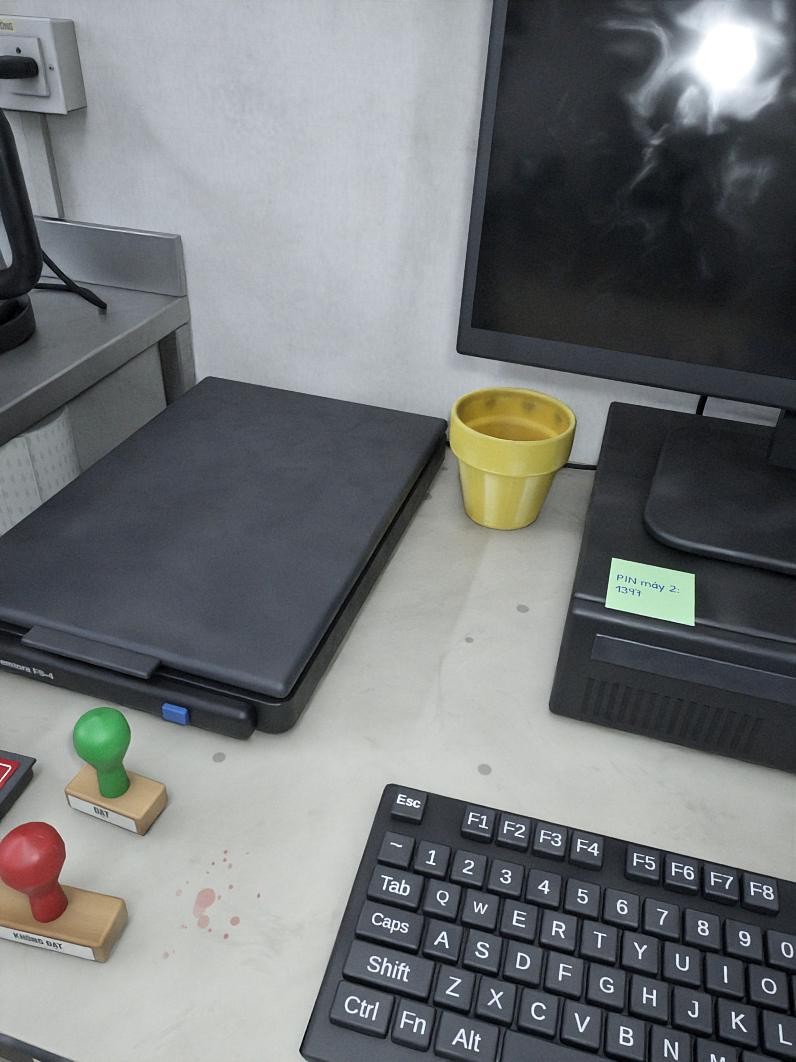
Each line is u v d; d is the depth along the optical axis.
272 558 0.571
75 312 0.778
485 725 0.518
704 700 0.476
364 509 0.627
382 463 0.686
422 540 0.683
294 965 0.389
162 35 0.704
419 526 0.699
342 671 0.552
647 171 0.454
